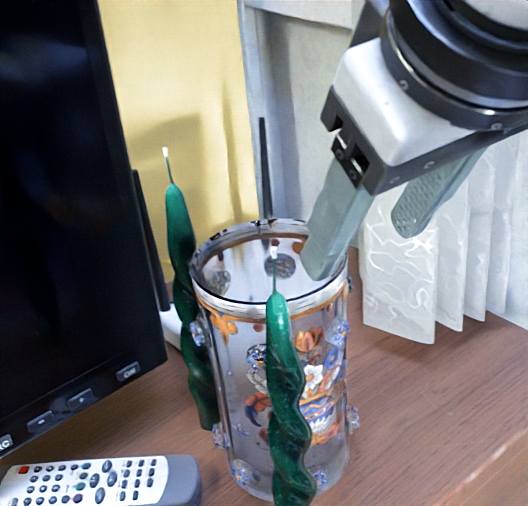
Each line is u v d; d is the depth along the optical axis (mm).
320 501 625
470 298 768
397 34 250
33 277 566
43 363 599
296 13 904
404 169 276
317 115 1015
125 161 581
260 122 798
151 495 618
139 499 616
